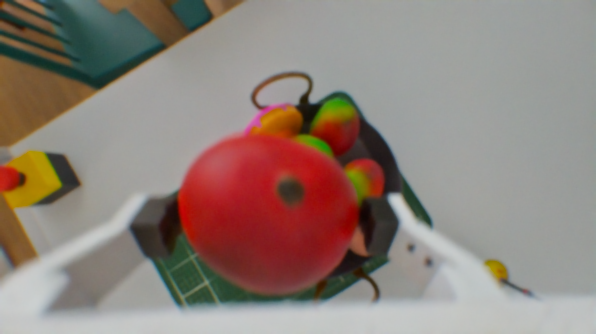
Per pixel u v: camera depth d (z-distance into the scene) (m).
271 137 0.082
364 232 0.096
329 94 0.402
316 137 0.344
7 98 1.160
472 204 0.389
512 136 0.393
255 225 0.065
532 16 0.403
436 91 0.400
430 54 0.404
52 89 1.156
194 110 0.410
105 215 0.404
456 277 0.062
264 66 0.410
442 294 0.063
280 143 0.079
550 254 0.381
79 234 0.404
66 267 0.060
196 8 0.680
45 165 0.368
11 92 1.161
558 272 0.380
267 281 0.072
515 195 0.388
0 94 1.162
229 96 0.409
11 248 1.120
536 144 0.391
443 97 0.399
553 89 0.395
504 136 0.393
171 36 0.527
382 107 0.401
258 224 0.065
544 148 0.391
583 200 0.385
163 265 0.394
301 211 0.068
